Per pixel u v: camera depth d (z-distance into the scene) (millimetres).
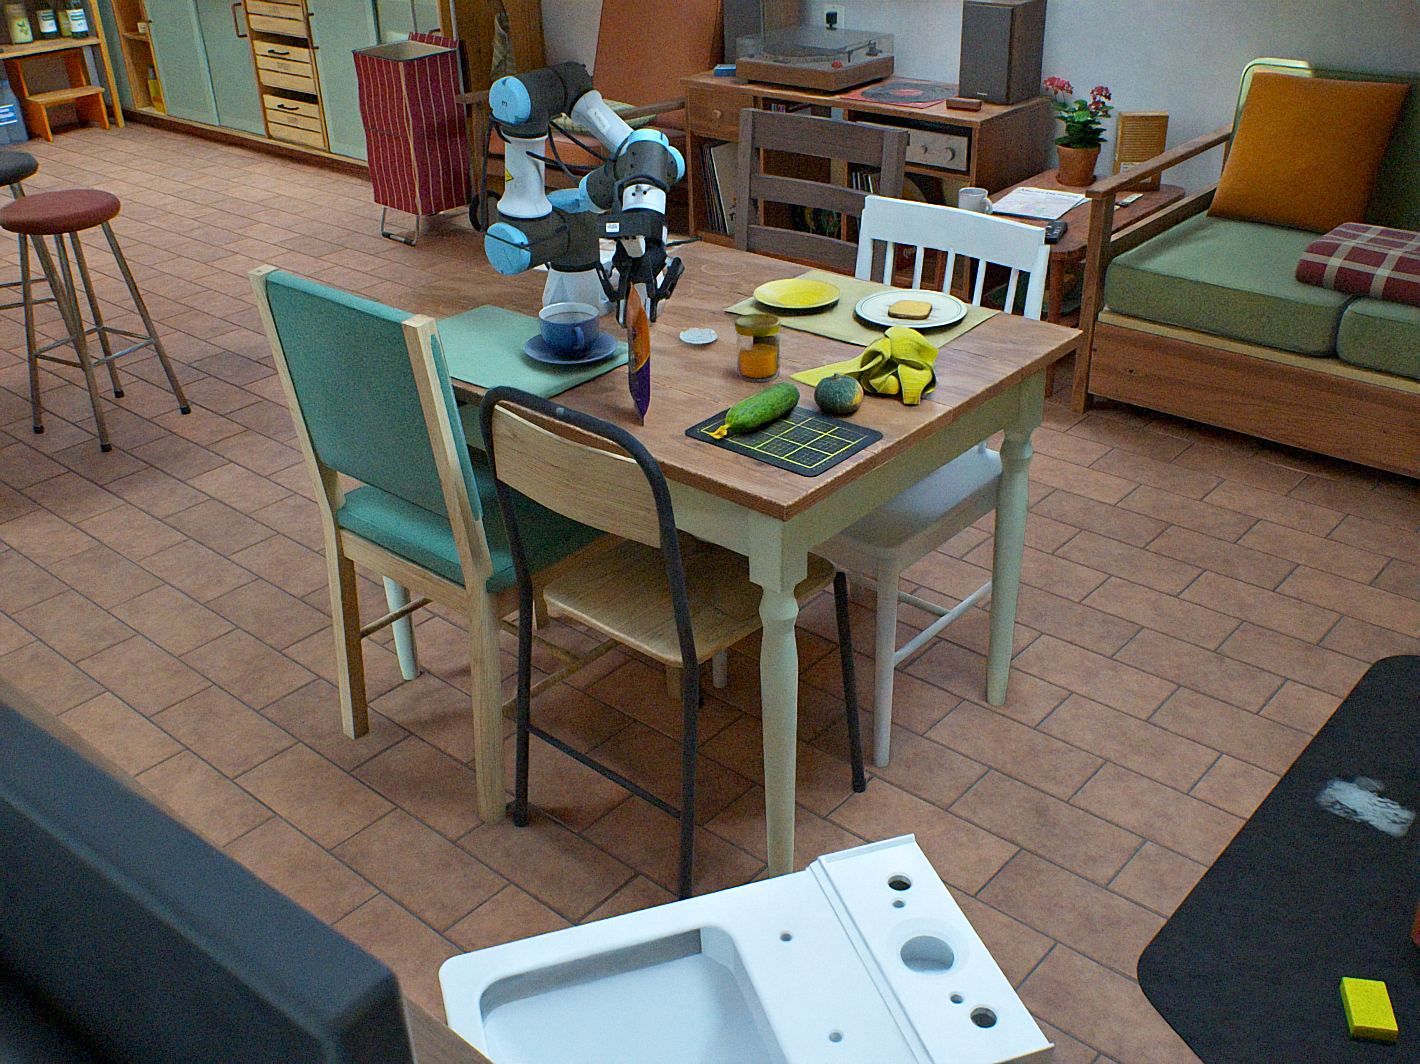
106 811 382
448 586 2296
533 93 2187
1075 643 2856
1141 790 2445
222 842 2402
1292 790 2426
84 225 3623
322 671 2852
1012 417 2349
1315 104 3707
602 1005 1651
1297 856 2282
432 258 5273
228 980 337
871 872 1718
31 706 1282
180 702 2776
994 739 2585
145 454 3807
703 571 2179
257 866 2346
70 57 7381
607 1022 1652
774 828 2180
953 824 2383
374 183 5460
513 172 2261
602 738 2626
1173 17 4175
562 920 2213
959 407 2090
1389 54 3825
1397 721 2588
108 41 7388
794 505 1832
